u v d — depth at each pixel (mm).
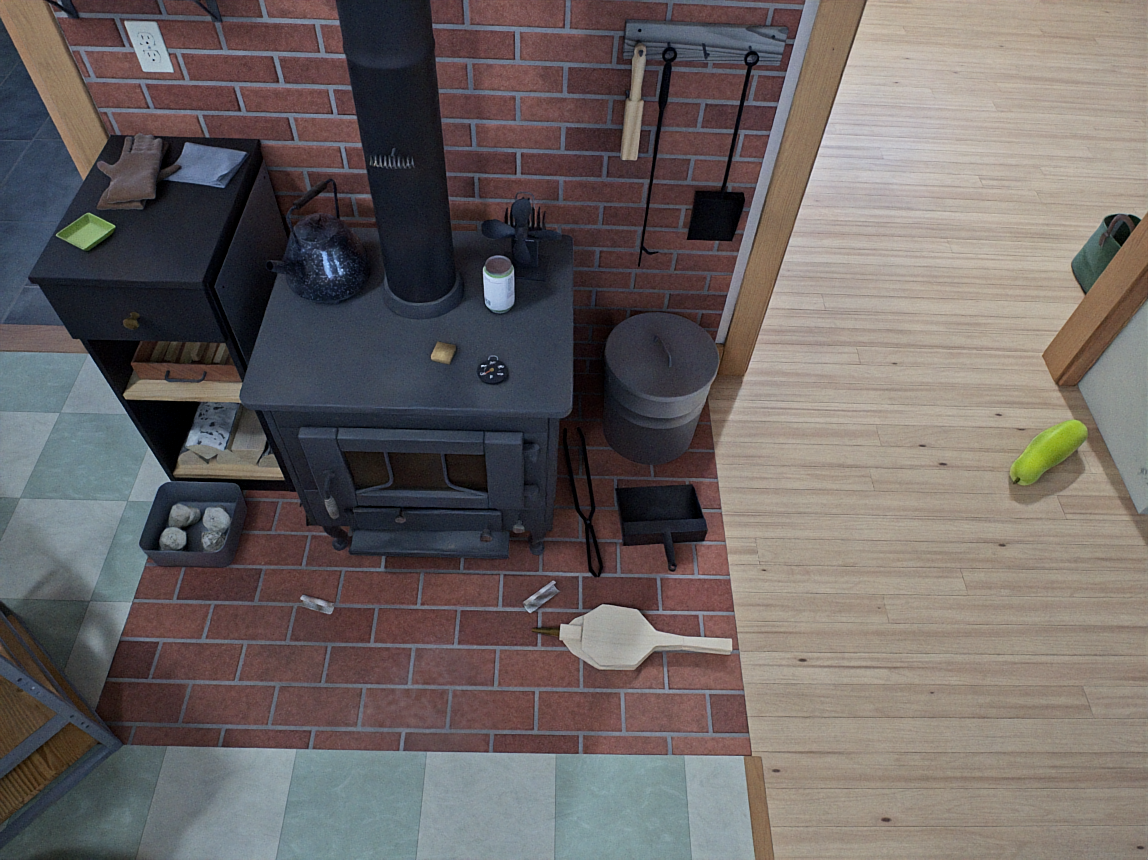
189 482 2209
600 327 2458
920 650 2114
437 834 1805
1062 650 2129
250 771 1866
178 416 2277
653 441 2326
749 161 1988
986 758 1953
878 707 2019
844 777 1915
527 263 1824
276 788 1847
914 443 2520
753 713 1998
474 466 1825
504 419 1715
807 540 2298
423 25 1319
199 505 2273
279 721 1937
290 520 2266
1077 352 2581
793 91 1867
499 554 2041
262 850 1769
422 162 1498
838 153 3429
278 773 1867
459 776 1881
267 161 1986
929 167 3399
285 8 1685
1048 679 2079
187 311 1708
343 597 2135
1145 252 2286
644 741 1947
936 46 4021
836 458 2473
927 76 3842
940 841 1838
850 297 2901
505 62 1786
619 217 2123
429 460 1806
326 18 1703
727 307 2427
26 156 3193
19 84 3494
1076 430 2447
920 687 2054
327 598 2132
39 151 3216
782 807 1870
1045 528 2354
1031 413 2614
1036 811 1884
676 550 2261
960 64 3926
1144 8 4399
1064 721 2015
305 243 1711
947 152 3471
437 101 1454
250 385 1656
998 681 2071
